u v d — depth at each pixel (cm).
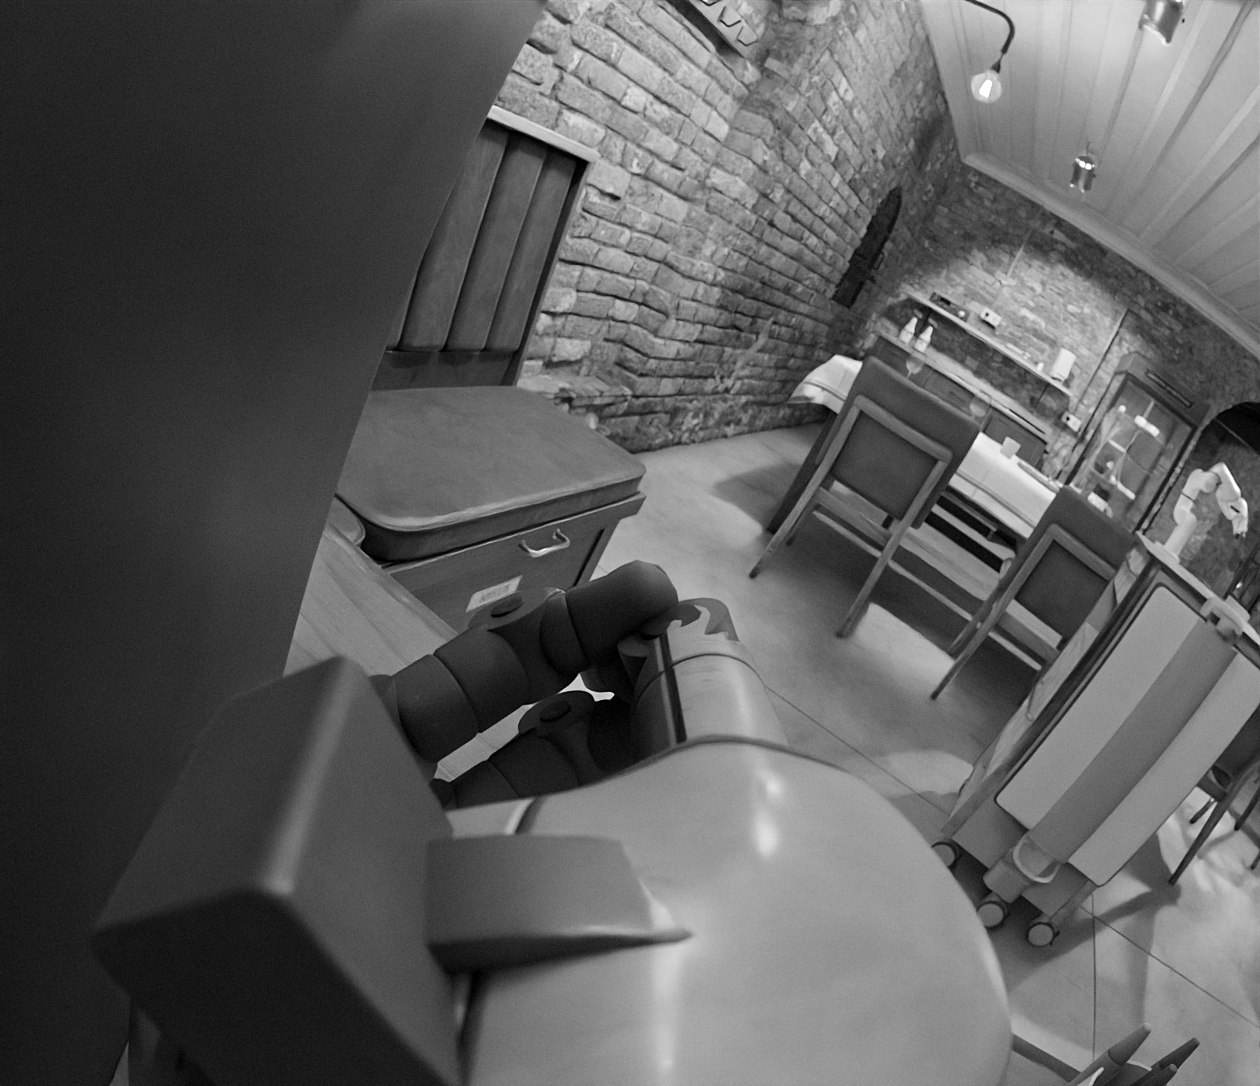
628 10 167.7
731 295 309.1
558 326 240.5
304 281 10.0
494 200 140.5
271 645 18.6
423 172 13.2
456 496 111.4
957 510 542.1
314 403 13.7
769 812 6.0
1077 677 138.9
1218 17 145.7
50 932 7.4
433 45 9.6
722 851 5.5
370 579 34.6
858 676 232.2
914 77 329.9
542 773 13.7
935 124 410.6
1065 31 237.6
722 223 263.4
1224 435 805.3
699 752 6.9
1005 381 547.4
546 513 129.7
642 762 7.2
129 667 8.8
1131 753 123.3
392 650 31.1
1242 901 209.5
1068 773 132.7
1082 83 279.8
